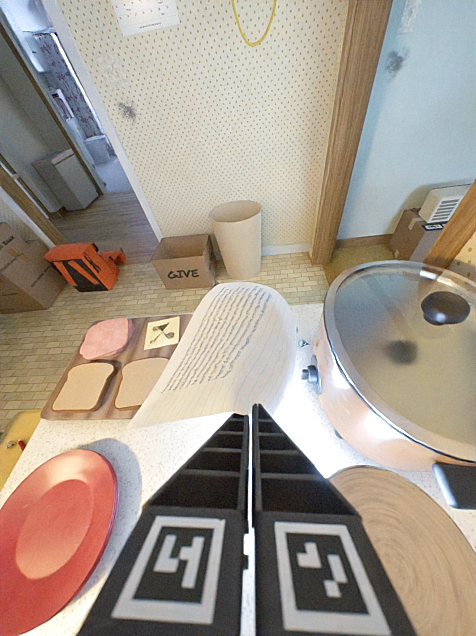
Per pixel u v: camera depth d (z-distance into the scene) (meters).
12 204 1.614
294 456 0.075
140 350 0.514
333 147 1.168
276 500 0.065
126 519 0.336
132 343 0.530
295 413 0.401
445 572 0.112
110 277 1.893
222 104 1.186
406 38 1.004
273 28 0.986
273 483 0.064
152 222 1.711
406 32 0.987
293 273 1.754
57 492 0.357
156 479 0.364
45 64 3.958
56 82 4.204
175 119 1.237
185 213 1.667
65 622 0.279
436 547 0.117
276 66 1.076
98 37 1.013
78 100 4.484
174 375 0.185
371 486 0.136
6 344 1.659
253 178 1.470
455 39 1.004
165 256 1.811
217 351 0.181
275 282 1.714
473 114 1.205
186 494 0.066
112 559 0.310
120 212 2.988
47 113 2.767
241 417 0.115
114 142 1.311
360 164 1.398
